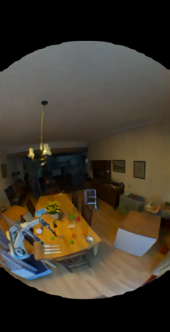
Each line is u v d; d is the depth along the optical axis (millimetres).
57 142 3924
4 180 2296
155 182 1675
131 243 882
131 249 862
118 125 2177
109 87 677
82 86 677
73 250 732
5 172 2462
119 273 435
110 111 1387
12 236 521
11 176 3098
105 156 3520
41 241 769
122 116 1562
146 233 761
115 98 925
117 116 1592
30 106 847
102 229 1846
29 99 670
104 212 2642
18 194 2911
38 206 1892
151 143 1647
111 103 1089
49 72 319
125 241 979
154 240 574
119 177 2940
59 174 10737
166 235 808
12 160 3380
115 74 406
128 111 1287
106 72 397
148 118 1375
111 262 778
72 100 990
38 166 9741
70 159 11471
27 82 332
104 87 689
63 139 3619
